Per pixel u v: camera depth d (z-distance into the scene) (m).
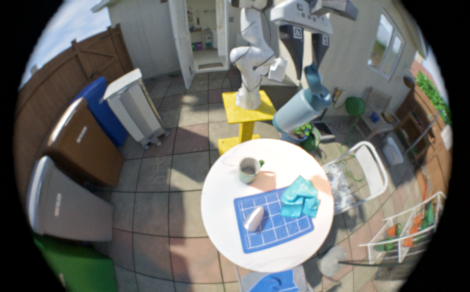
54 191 0.241
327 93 0.210
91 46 0.792
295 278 0.401
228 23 1.907
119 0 0.731
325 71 1.022
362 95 1.293
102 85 0.939
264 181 0.509
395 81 0.911
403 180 0.937
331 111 1.560
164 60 2.329
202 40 4.066
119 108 0.846
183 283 0.631
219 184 0.503
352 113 1.309
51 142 0.276
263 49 0.526
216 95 2.129
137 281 0.532
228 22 1.888
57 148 0.332
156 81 2.693
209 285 0.644
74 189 0.468
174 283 0.619
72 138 0.509
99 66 1.144
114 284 0.368
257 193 0.479
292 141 1.280
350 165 1.286
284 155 0.581
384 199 0.890
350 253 0.647
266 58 0.554
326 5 0.070
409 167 1.048
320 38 0.142
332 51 0.818
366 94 1.271
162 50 2.121
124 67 1.844
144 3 1.090
